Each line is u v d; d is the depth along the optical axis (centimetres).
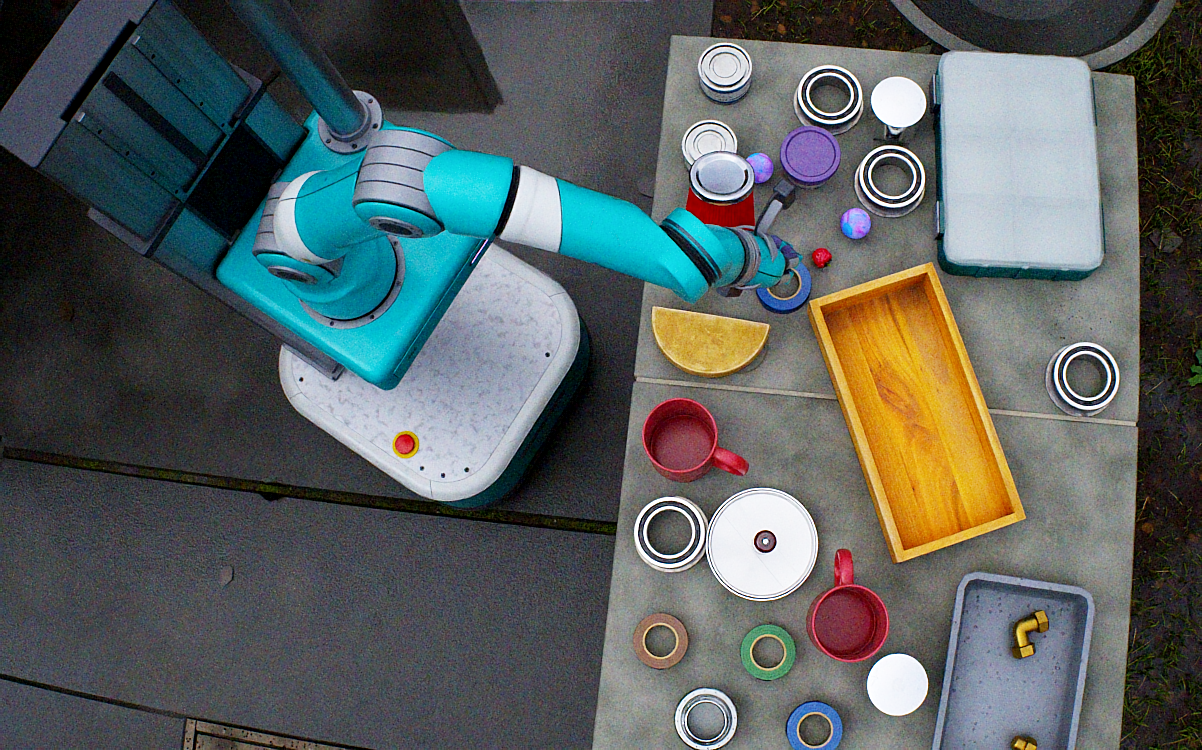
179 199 129.2
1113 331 127.5
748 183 122.0
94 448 223.7
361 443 192.0
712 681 124.3
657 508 126.4
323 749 205.6
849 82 134.9
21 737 212.3
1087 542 122.8
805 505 127.4
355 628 210.1
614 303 218.1
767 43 139.9
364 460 216.8
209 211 136.1
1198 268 207.1
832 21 226.1
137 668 212.9
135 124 115.5
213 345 225.5
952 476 125.1
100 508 220.8
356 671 208.3
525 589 208.3
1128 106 133.1
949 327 124.6
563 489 211.5
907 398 127.5
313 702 207.9
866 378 128.6
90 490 221.9
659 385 132.1
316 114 146.5
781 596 123.6
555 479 212.1
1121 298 128.2
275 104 136.5
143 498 220.2
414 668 207.3
